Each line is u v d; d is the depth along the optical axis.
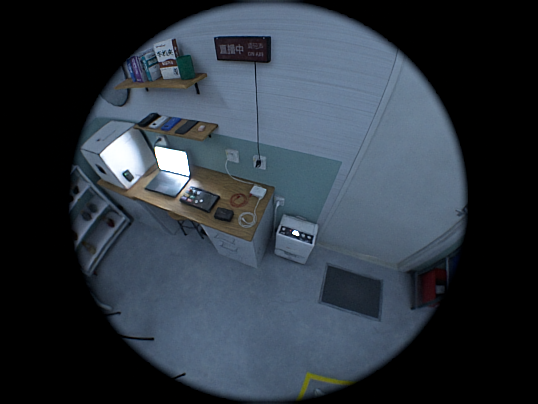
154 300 1.515
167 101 1.074
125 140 1.252
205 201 1.237
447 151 0.740
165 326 1.388
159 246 1.847
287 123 0.924
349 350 1.282
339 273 1.676
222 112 1.010
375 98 0.679
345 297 1.541
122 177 1.318
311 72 0.696
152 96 1.078
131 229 1.967
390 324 1.377
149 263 1.729
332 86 0.709
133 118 1.319
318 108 0.806
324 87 0.725
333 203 1.273
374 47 0.537
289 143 1.017
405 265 1.561
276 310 1.494
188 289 1.591
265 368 1.226
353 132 0.831
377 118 0.737
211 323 1.424
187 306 1.500
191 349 1.292
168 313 1.455
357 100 0.714
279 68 0.726
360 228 1.473
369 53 0.562
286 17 0.560
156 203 1.270
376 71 0.601
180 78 0.811
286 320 1.444
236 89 0.870
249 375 1.192
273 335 1.375
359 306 1.488
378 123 0.776
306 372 1.201
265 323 1.431
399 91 0.660
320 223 1.526
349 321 1.421
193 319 1.437
